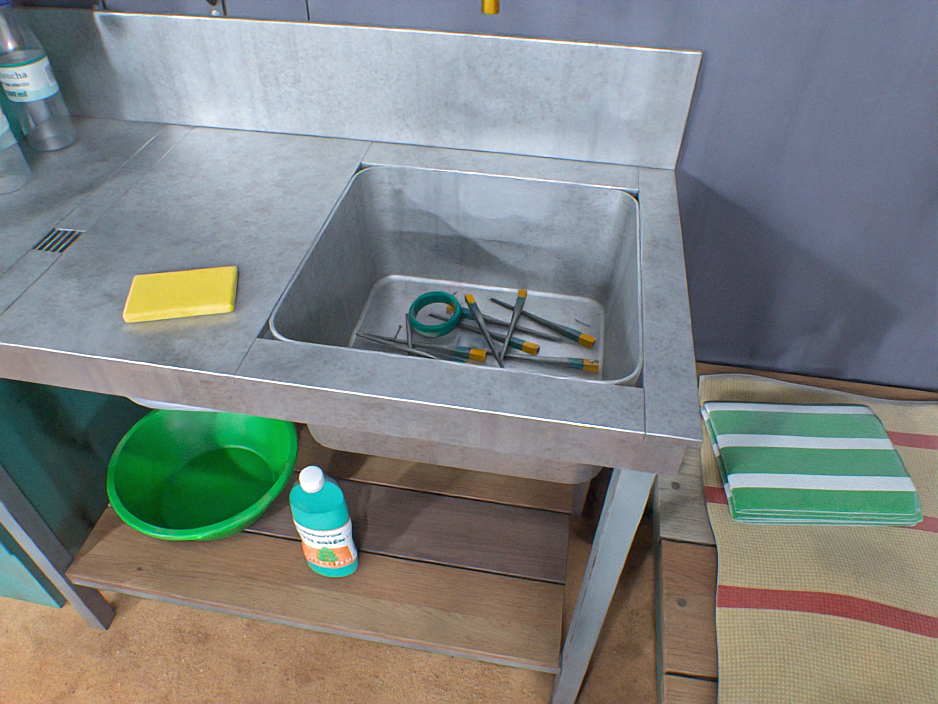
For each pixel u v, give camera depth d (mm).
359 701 1170
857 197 922
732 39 813
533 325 961
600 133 907
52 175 896
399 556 1139
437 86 901
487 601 1081
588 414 601
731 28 805
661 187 891
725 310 1092
